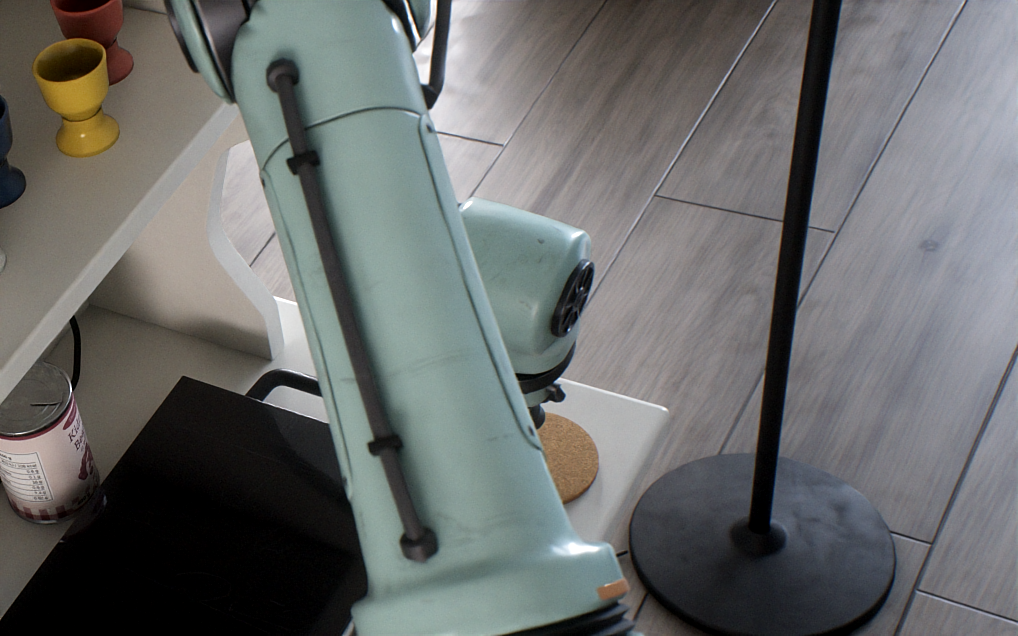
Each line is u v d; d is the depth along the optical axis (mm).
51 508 1280
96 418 1362
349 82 638
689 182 2508
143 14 1152
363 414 611
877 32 2647
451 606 575
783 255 1706
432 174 633
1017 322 2208
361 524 613
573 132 2640
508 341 988
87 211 1018
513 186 2584
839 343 2242
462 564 581
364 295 619
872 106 2536
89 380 1394
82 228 1008
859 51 2626
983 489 2048
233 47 669
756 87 2620
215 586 1168
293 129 633
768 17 2728
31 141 1080
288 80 639
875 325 2251
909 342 2220
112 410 1365
